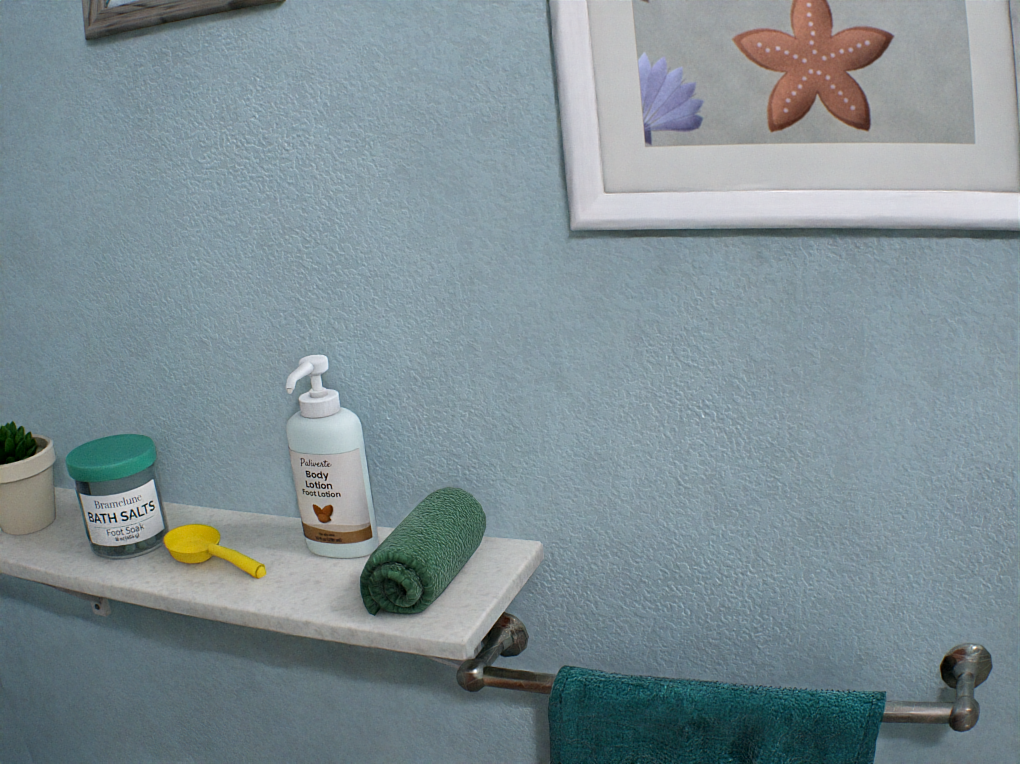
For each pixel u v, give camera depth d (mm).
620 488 885
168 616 1133
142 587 894
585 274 842
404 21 832
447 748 1042
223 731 1161
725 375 824
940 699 834
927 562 806
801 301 786
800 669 874
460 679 901
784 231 775
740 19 732
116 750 1260
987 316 735
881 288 760
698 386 835
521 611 958
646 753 858
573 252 840
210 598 869
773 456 829
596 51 777
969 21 670
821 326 785
